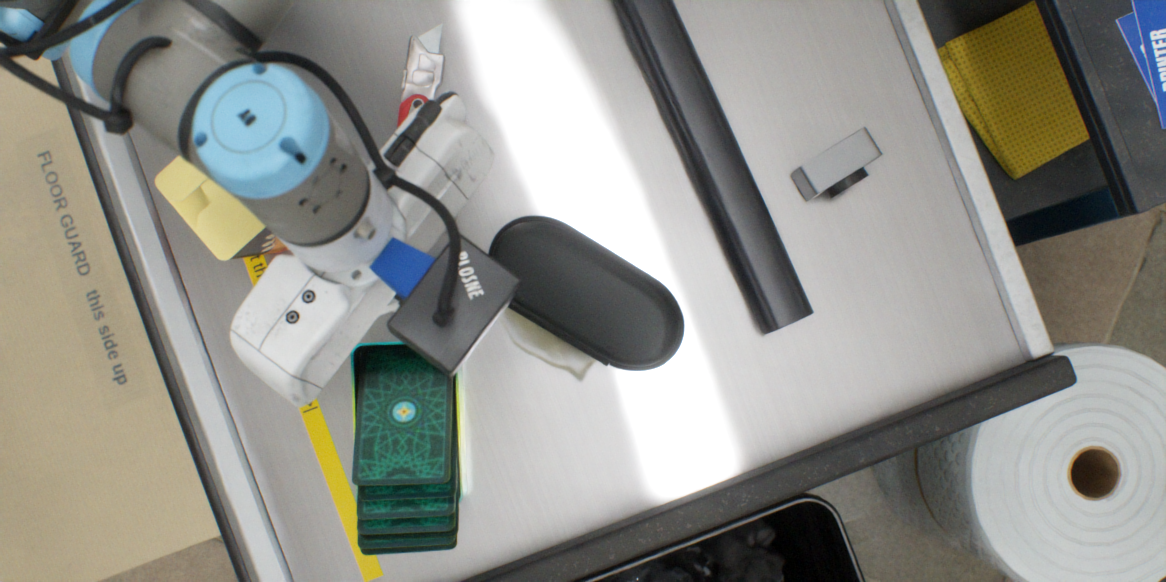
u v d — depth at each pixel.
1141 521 1.395
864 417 1.042
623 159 1.048
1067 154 1.378
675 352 0.998
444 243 1.045
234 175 0.617
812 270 1.046
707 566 1.881
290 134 0.617
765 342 1.043
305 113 0.620
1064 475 1.398
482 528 1.038
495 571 1.012
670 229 1.046
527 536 1.037
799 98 1.050
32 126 1.906
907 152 1.049
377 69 1.050
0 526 1.884
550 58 1.051
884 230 1.047
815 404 1.042
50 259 1.899
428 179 0.779
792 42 1.052
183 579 1.884
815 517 1.465
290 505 1.038
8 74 1.909
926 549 1.888
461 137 0.785
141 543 1.883
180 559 1.886
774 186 1.048
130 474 1.887
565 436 1.040
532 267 0.984
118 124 0.667
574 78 1.050
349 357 1.042
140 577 1.884
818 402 1.042
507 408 1.041
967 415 0.992
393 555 1.037
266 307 0.763
